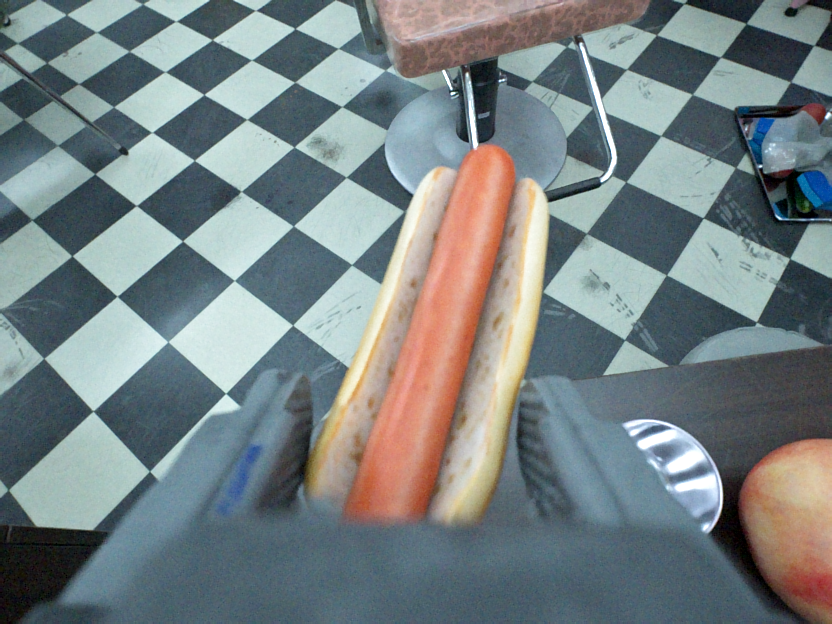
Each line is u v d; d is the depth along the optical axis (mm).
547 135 1424
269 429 89
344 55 1704
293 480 107
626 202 1318
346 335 1178
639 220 1287
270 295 1246
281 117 1569
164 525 64
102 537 599
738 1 1716
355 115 1551
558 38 943
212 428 87
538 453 106
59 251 1359
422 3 882
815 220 1228
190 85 1678
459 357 121
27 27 1921
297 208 1380
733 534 265
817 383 301
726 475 279
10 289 1307
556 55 1633
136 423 1104
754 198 1298
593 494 75
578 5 890
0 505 1034
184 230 1367
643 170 1368
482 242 132
